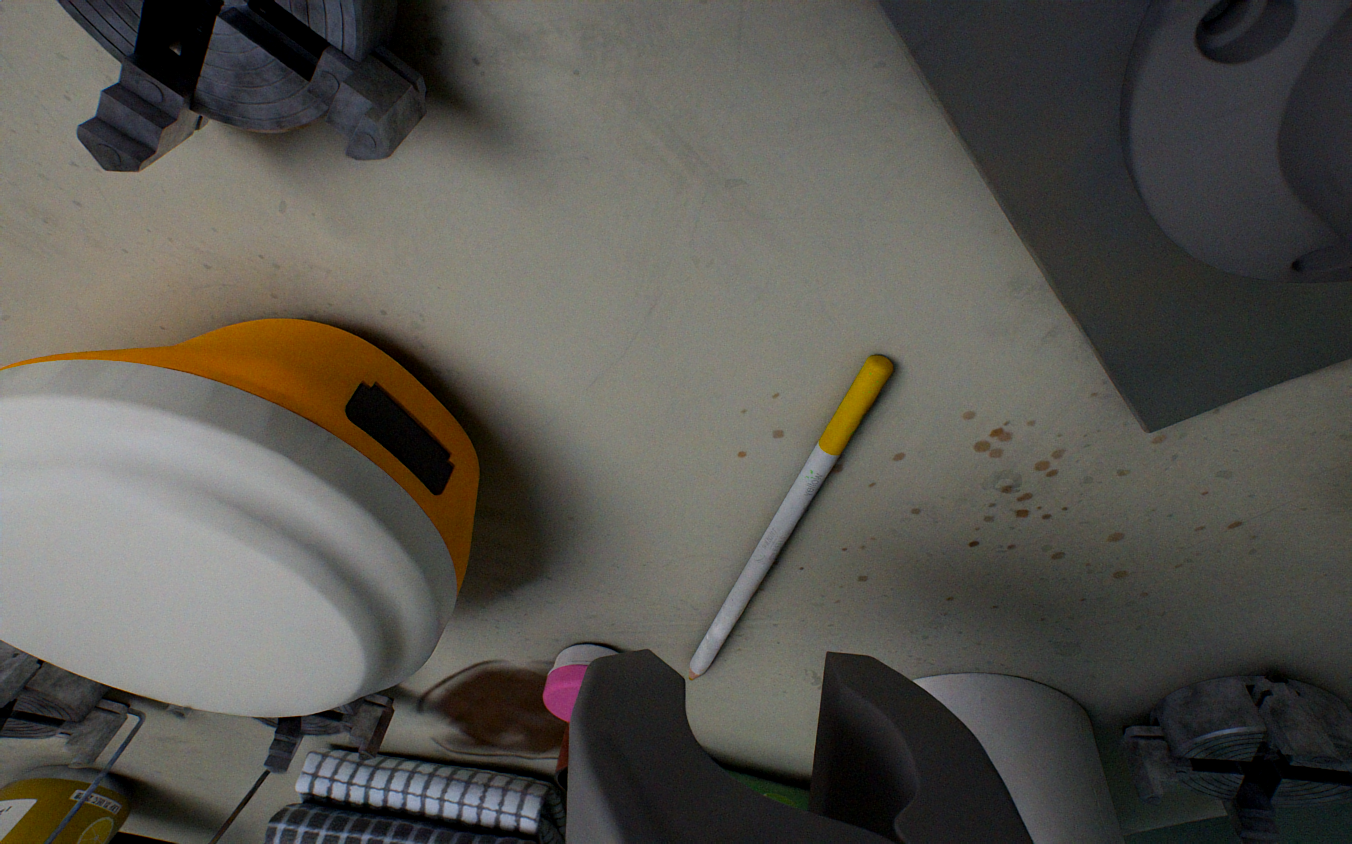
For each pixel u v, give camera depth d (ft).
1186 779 1.126
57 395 0.683
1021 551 0.976
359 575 0.761
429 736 1.496
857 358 0.808
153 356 0.720
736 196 0.704
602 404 0.887
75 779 1.696
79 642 0.822
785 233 0.723
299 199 0.755
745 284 0.763
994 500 0.923
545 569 1.107
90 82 0.706
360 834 1.418
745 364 0.828
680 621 1.157
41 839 1.631
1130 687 1.144
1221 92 0.534
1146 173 0.595
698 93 0.649
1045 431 0.846
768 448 0.905
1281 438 0.821
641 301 0.789
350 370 0.790
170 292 0.848
